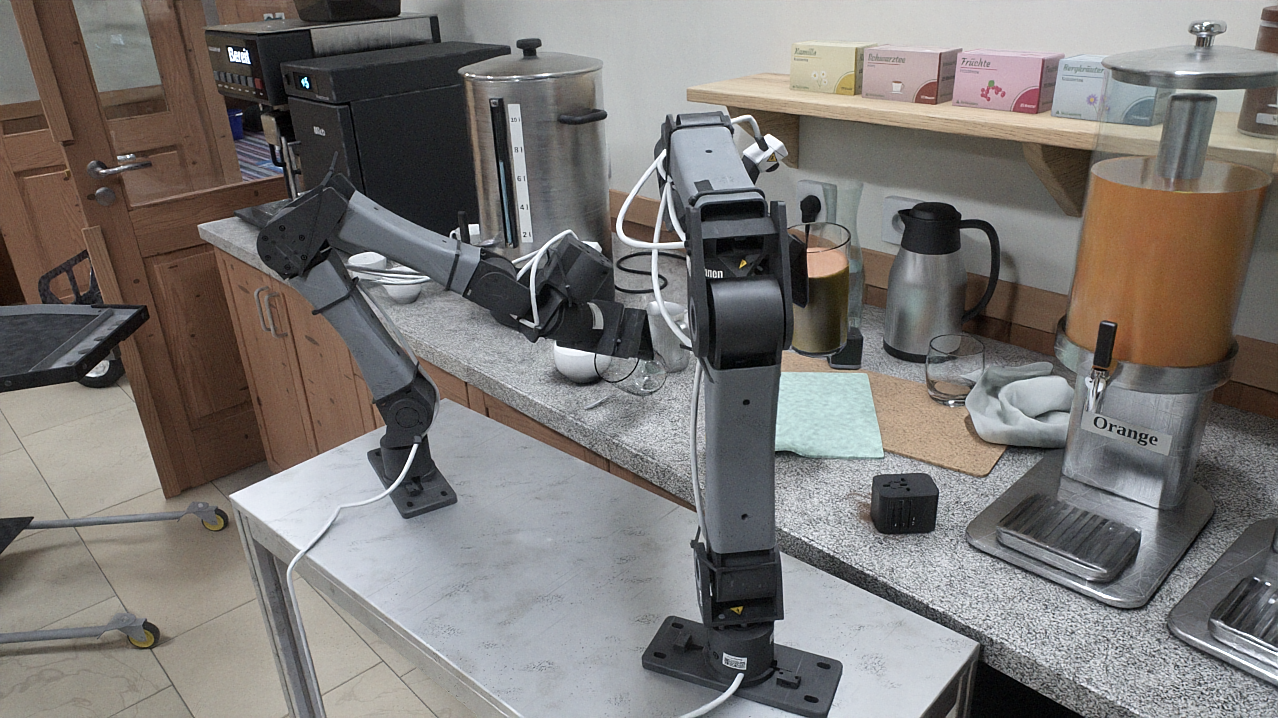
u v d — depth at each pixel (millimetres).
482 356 1629
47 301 3620
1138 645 912
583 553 1104
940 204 1472
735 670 881
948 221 1434
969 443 1270
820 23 1677
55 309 2442
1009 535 1034
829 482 1206
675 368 1528
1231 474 1178
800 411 1369
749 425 797
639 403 1437
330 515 1205
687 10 1904
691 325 778
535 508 1197
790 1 1710
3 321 2412
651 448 1309
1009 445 1269
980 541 1056
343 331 1143
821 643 946
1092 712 872
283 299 2284
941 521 1116
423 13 2426
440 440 1374
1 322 2406
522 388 1505
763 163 982
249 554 1292
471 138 1617
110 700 2148
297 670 1376
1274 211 1243
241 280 2501
